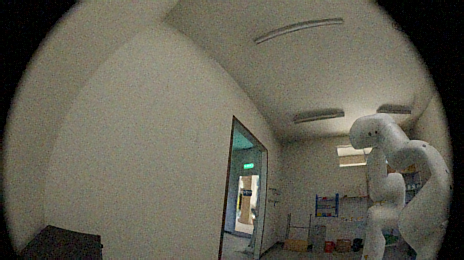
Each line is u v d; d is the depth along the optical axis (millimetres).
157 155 817
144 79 684
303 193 2974
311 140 3101
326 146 2786
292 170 3313
